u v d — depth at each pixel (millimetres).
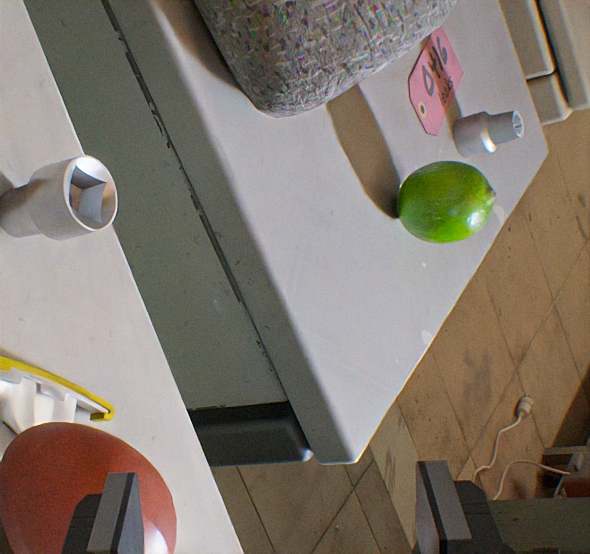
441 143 774
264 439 652
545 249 3277
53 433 379
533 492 2940
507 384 2912
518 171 880
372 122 697
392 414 2405
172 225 605
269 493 2005
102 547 232
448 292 747
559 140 3519
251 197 578
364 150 683
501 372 2893
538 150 923
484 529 234
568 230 3458
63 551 239
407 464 2424
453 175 664
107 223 426
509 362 2944
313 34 526
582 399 3332
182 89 554
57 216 415
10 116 454
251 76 549
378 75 713
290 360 608
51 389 433
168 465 499
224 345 630
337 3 522
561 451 2999
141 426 489
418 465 254
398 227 704
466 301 2789
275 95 549
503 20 904
